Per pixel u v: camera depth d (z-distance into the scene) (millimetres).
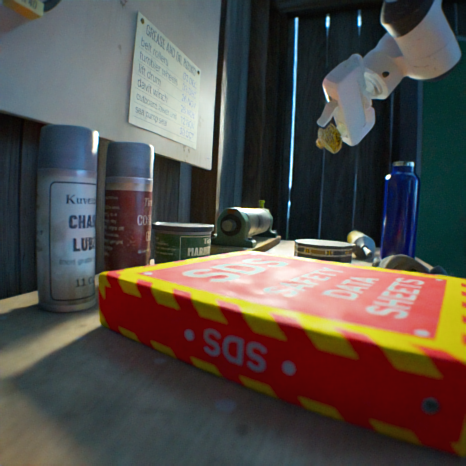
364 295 276
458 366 149
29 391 193
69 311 349
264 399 211
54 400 188
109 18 487
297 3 1897
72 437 157
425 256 1365
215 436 171
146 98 618
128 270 333
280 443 167
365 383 176
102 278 311
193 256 563
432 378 156
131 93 570
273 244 1030
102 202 686
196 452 157
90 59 462
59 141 330
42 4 312
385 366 170
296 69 1976
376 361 173
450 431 150
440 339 179
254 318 217
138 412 187
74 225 345
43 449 145
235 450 160
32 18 316
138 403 197
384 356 170
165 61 668
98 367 237
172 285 284
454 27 1693
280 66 1915
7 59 331
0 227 456
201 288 280
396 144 1850
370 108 659
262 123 1636
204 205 1098
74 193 341
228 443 166
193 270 351
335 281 327
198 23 802
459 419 148
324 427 181
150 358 260
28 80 364
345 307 241
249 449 161
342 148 1939
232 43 1381
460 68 1261
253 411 197
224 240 812
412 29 501
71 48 423
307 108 1977
